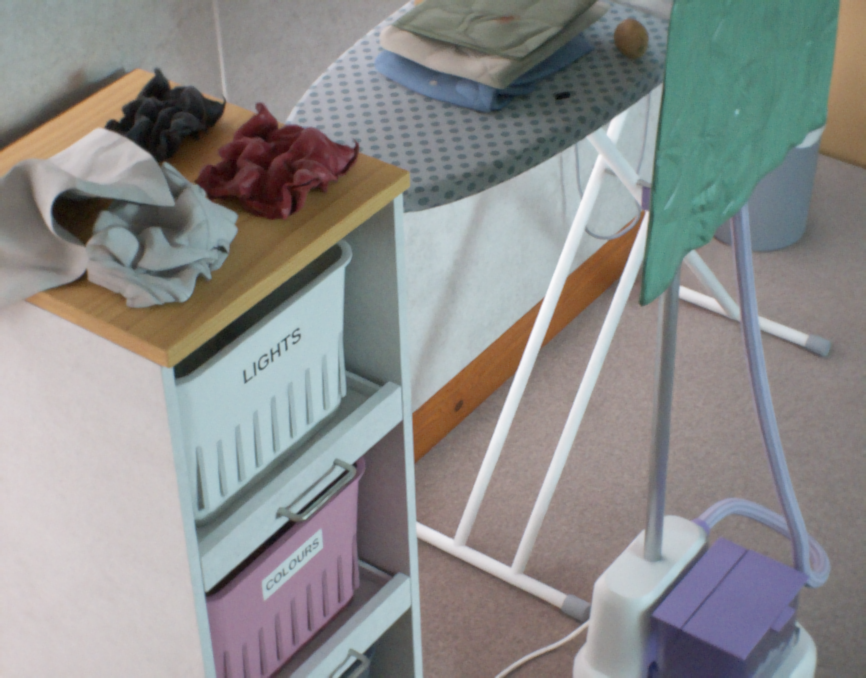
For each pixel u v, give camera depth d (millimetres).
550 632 2894
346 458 2207
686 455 3204
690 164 2068
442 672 2836
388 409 2247
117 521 2063
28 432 2081
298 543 2258
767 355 3411
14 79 2144
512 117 2352
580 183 3379
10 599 2325
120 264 1901
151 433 1926
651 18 2544
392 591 2426
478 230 3138
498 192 3148
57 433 2043
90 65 2238
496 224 3181
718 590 2604
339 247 2135
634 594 2597
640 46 2435
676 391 3338
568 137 2336
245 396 2062
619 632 2613
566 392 3345
